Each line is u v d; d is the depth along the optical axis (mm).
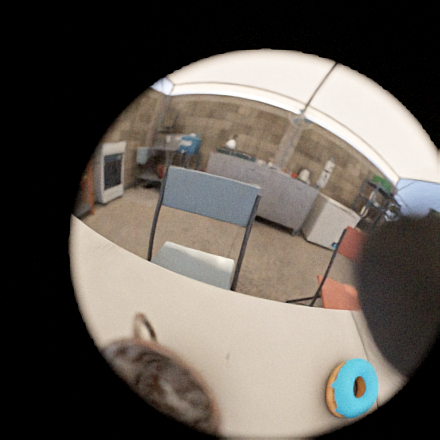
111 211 1025
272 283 1260
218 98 1432
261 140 2009
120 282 112
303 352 143
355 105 962
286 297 1173
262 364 118
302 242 2274
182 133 1785
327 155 2106
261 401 79
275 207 2006
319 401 83
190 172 421
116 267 122
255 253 1548
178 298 146
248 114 1697
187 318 131
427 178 1157
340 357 143
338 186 2448
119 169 1050
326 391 91
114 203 1162
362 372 98
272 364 121
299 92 1213
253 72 874
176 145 1778
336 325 197
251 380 98
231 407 65
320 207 2133
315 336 169
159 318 113
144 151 1312
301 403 81
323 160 2173
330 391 86
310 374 116
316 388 99
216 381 86
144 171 1946
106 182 895
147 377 52
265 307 189
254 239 1787
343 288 780
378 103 646
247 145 2067
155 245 1039
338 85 742
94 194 852
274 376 108
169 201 446
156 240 1091
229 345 126
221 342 125
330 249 2529
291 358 133
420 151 793
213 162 1606
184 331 117
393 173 2013
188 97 1296
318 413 67
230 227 1816
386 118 797
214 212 496
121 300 97
